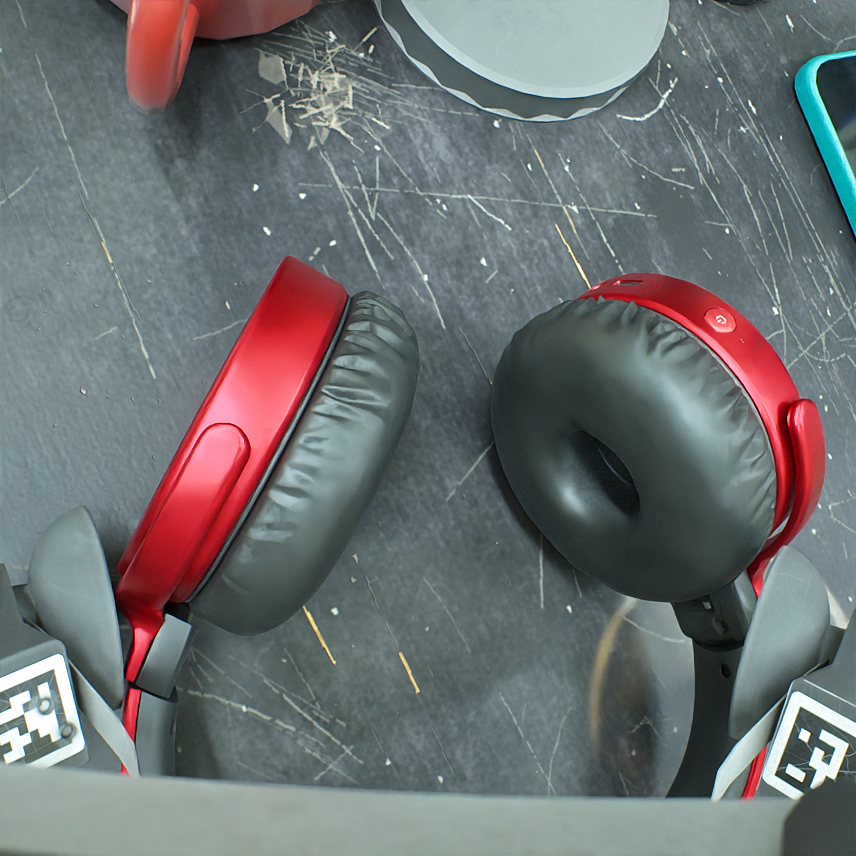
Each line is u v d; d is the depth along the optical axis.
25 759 0.152
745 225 0.301
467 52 0.259
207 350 0.234
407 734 0.235
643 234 0.286
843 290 0.311
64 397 0.220
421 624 0.241
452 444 0.253
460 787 0.237
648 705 0.260
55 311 0.223
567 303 0.216
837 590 0.289
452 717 0.240
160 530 0.159
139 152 0.237
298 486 0.164
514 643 0.249
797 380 0.297
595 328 0.201
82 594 0.171
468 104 0.273
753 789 0.229
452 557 0.248
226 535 0.166
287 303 0.173
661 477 0.198
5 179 0.223
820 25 0.331
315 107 0.256
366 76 0.263
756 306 0.297
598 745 0.252
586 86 0.271
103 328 0.226
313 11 0.261
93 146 0.232
